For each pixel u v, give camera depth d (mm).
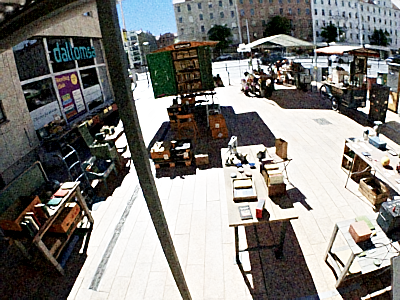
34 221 2057
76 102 8213
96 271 2367
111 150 4432
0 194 2027
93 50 9192
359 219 1744
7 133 4481
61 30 6645
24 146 5102
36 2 755
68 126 6295
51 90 9993
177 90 6525
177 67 6279
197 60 6122
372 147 2657
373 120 5129
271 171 2156
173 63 6153
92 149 4348
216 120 5467
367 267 1654
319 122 5773
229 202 2144
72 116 7914
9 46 1019
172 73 6211
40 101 9972
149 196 1156
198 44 5864
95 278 2281
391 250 1707
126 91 903
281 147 3279
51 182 2839
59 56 6706
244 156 2816
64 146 5848
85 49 8474
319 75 11157
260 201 1921
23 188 2430
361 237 1500
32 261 2237
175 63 6196
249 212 1950
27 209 2079
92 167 3997
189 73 6536
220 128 5565
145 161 1062
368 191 2768
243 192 2226
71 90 7861
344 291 1655
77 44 8293
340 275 1652
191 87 6561
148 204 1182
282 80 11998
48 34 5941
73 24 7380
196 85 6523
